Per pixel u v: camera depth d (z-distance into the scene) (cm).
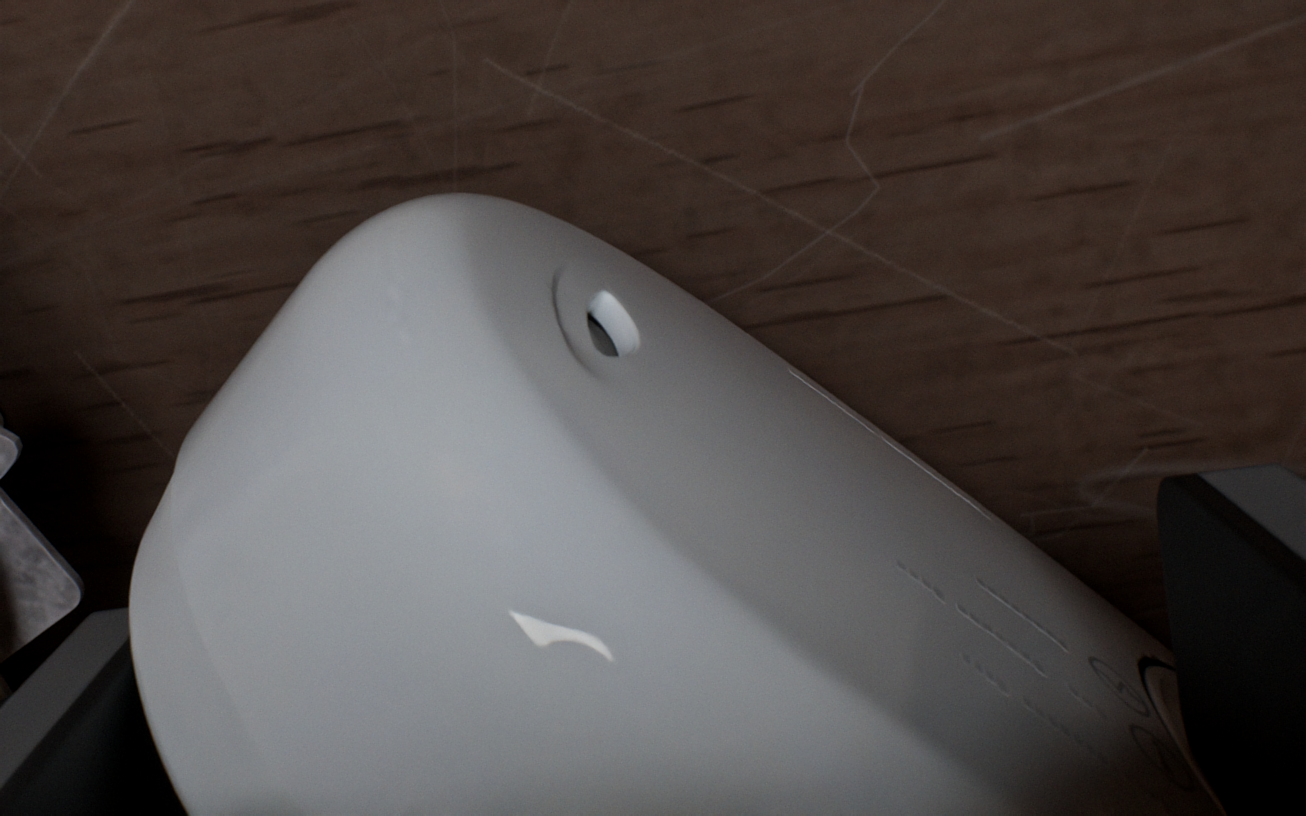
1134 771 9.5
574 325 9.9
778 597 8.4
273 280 14.2
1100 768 9.2
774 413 10.9
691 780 7.8
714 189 13.4
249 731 8.8
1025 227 13.1
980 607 10.1
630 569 8.0
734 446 9.8
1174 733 10.6
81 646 10.5
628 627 7.9
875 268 13.4
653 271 12.7
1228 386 13.3
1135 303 13.2
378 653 8.3
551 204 13.6
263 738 8.7
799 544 9.1
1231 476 9.8
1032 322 13.4
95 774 9.2
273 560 8.9
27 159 14.2
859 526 9.9
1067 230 13.1
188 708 9.3
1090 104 12.8
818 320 13.6
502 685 8.0
